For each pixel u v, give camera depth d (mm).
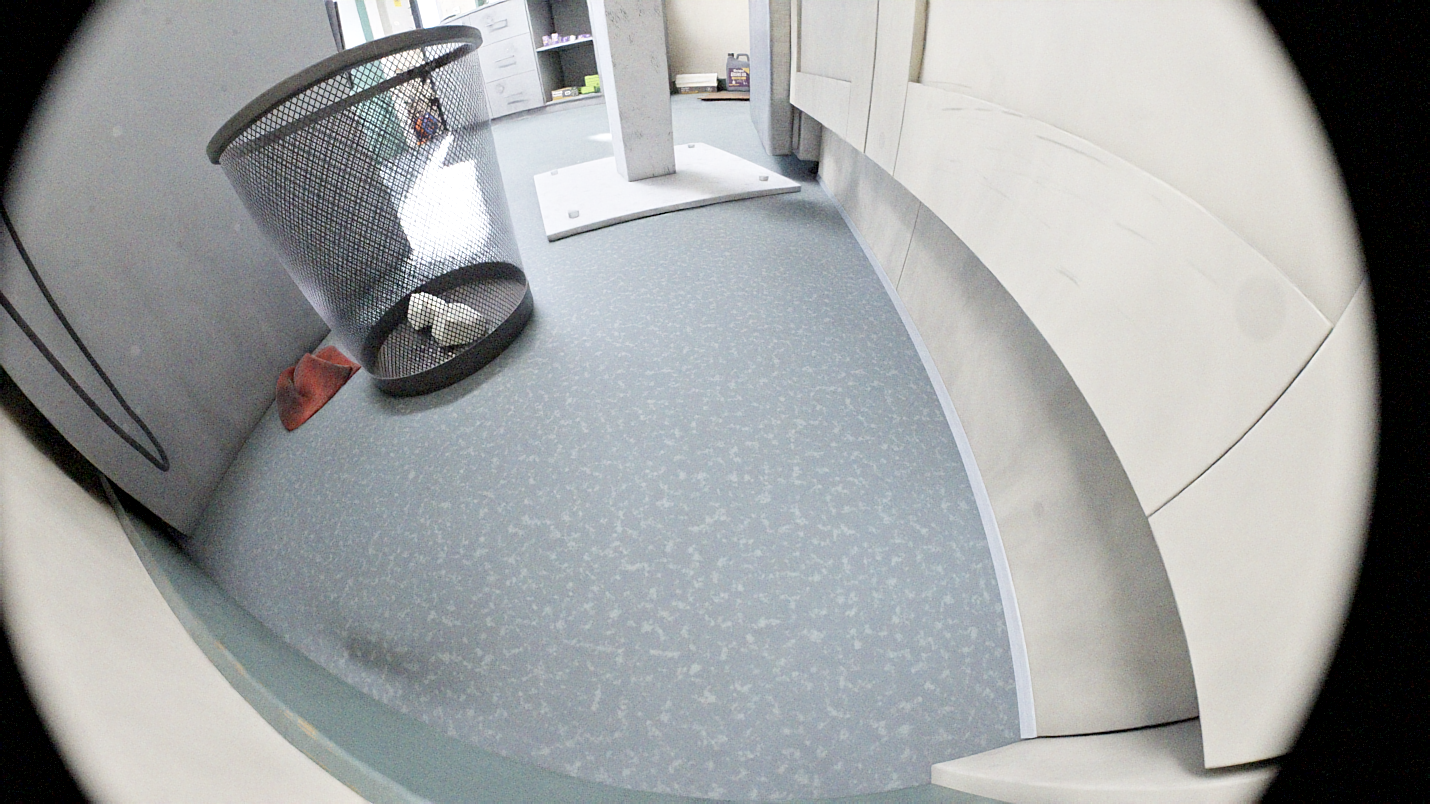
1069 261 84
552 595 206
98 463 112
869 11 187
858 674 161
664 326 365
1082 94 60
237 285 286
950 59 128
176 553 168
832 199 571
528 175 872
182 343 219
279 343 365
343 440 302
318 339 434
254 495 260
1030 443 167
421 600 203
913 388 288
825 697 156
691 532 228
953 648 159
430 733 136
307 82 116
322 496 259
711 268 433
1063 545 130
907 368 304
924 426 262
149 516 204
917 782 115
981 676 144
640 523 235
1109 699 72
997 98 105
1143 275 54
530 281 455
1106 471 108
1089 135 64
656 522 235
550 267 474
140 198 127
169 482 201
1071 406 135
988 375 212
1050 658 117
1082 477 124
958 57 121
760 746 144
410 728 130
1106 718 68
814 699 157
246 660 91
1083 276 79
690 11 1994
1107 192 61
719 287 404
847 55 272
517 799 91
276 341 359
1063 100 70
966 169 136
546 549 226
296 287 382
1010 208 111
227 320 279
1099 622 94
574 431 288
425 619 194
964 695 140
